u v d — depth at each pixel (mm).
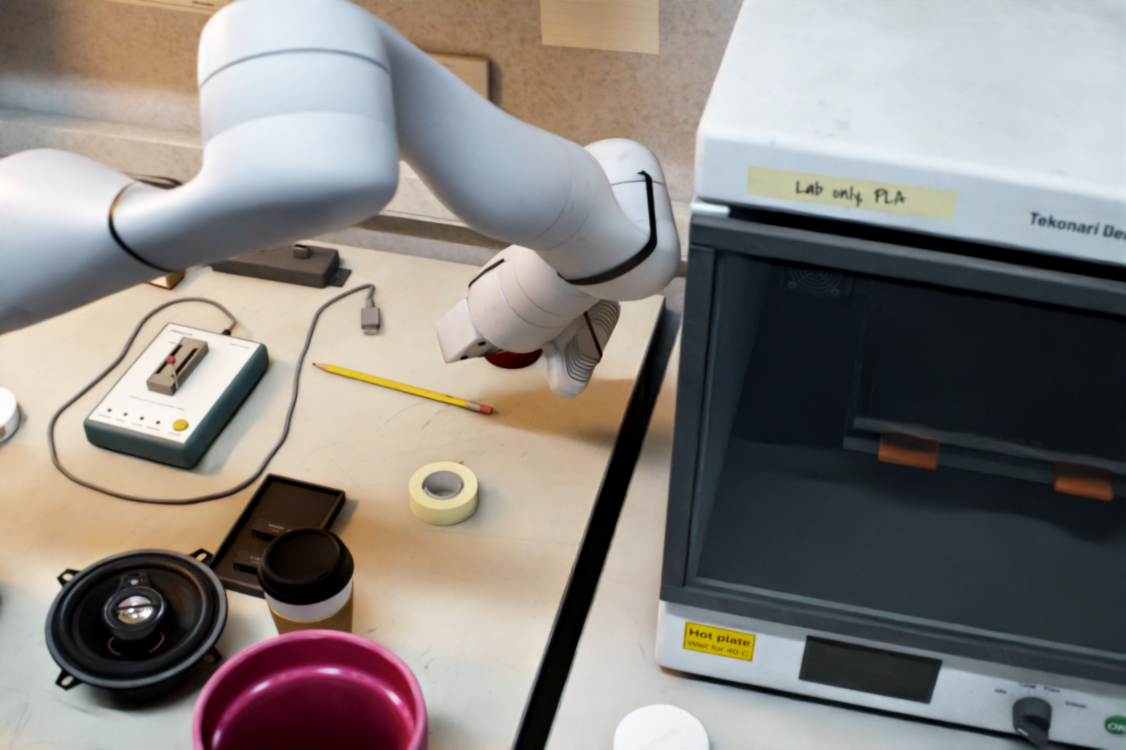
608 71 1301
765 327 1228
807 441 1121
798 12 877
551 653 1108
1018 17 883
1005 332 1106
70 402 1283
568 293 1012
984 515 1063
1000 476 1095
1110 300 760
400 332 1372
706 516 1015
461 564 1150
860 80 812
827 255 787
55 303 770
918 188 761
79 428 1261
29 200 736
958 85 812
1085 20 884
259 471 1220
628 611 1116
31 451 1238
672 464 910
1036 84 816
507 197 816
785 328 1228
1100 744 997
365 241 1490
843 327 1230
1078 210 745
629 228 902
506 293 1047
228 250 715
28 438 1250
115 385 1261
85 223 717
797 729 1034
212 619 1033
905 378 1061
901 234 1219
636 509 1200
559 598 1125
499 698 1051
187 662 1002
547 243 872
